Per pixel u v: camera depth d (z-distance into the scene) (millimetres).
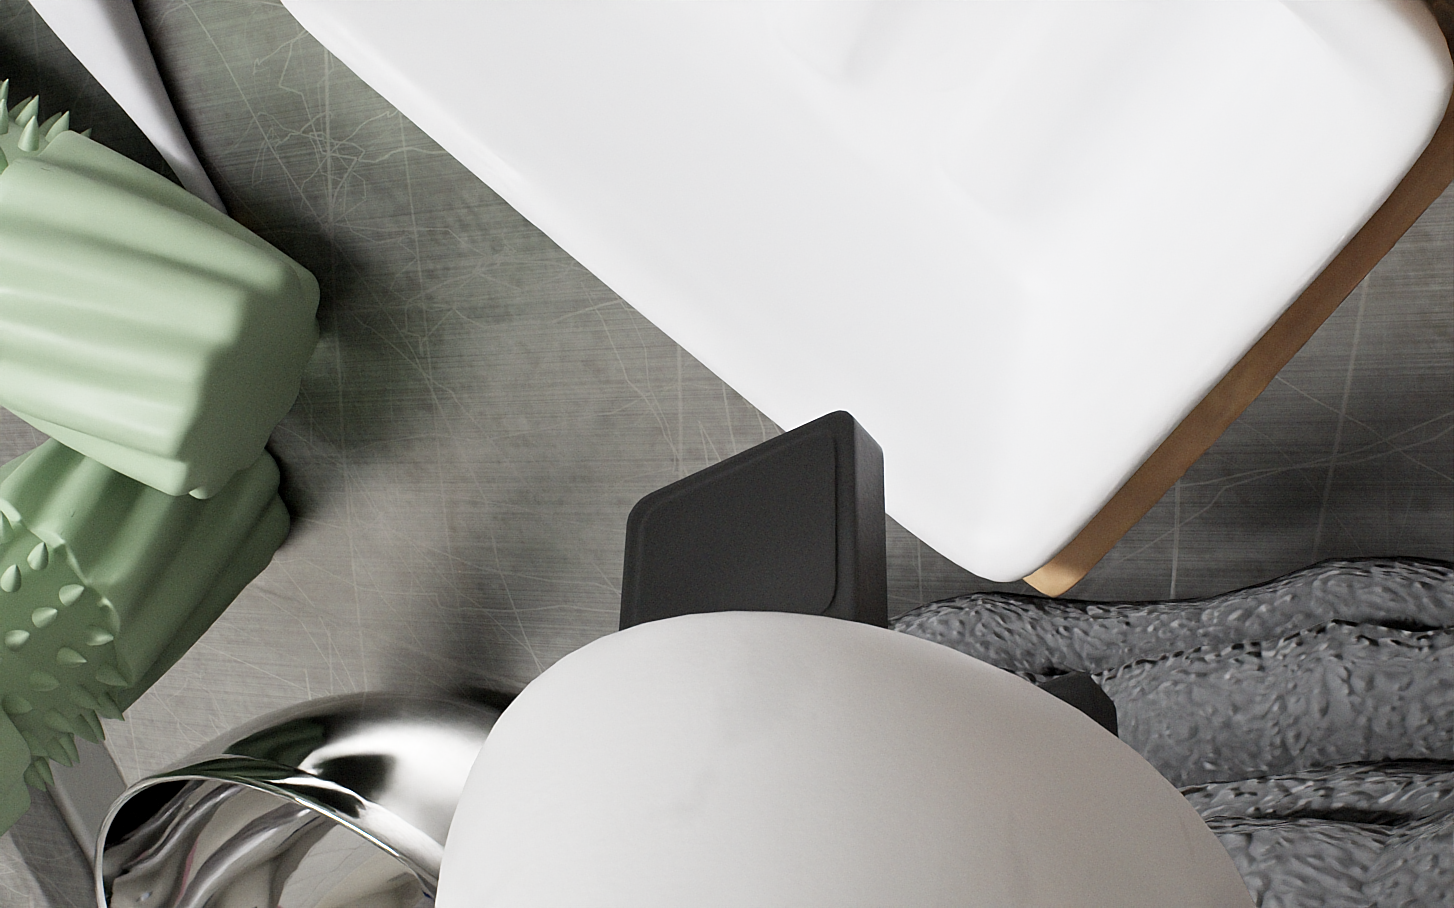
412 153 338
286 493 397
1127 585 312
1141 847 141
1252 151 226
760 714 134
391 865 434
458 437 366
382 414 373
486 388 357
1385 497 283
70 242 335
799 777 131
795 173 265
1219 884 148
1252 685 277
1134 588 311
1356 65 203
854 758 133
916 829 131
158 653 371
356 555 396
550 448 356
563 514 363
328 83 339
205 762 359
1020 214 260
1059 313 260
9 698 346
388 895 435
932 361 261
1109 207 254
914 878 128
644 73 265
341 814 342
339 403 377
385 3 263
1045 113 249
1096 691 188
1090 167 253
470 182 335
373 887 434
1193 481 297
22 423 429
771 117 266
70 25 347
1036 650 313
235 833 417
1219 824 254
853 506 161
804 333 259
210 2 343
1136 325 238
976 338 262
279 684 430
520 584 378
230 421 346
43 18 350
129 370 332
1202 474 296
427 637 398
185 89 356
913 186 265
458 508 375
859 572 157
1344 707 270
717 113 265
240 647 430
